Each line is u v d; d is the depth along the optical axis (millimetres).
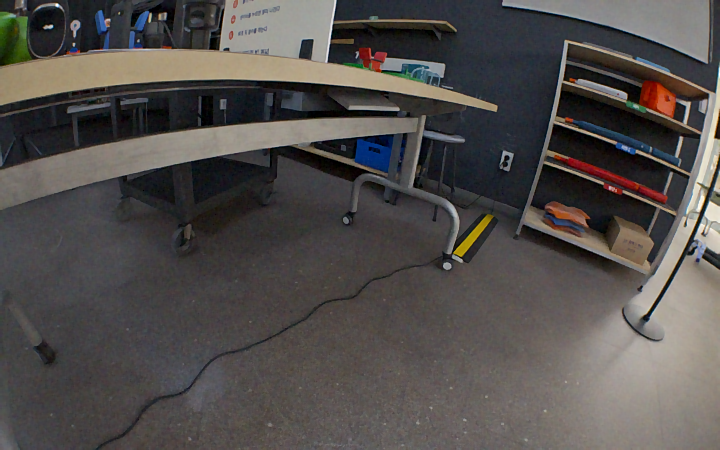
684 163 1083
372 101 448
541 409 601
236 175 1426
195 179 1308
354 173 2352
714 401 408
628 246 1197
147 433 412
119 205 1129
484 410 616
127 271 882
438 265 1266
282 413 567
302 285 1028
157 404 489
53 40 102
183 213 1002
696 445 300
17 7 150
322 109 2303
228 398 570
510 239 1598
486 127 1884
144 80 155
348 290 1040
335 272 1130
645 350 756
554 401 620
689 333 796
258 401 583
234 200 1599
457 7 1724
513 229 1739
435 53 1940
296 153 2720
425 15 1882
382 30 2127
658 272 1373
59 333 531
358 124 834
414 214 1752
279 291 978
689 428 371
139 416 438
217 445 449
